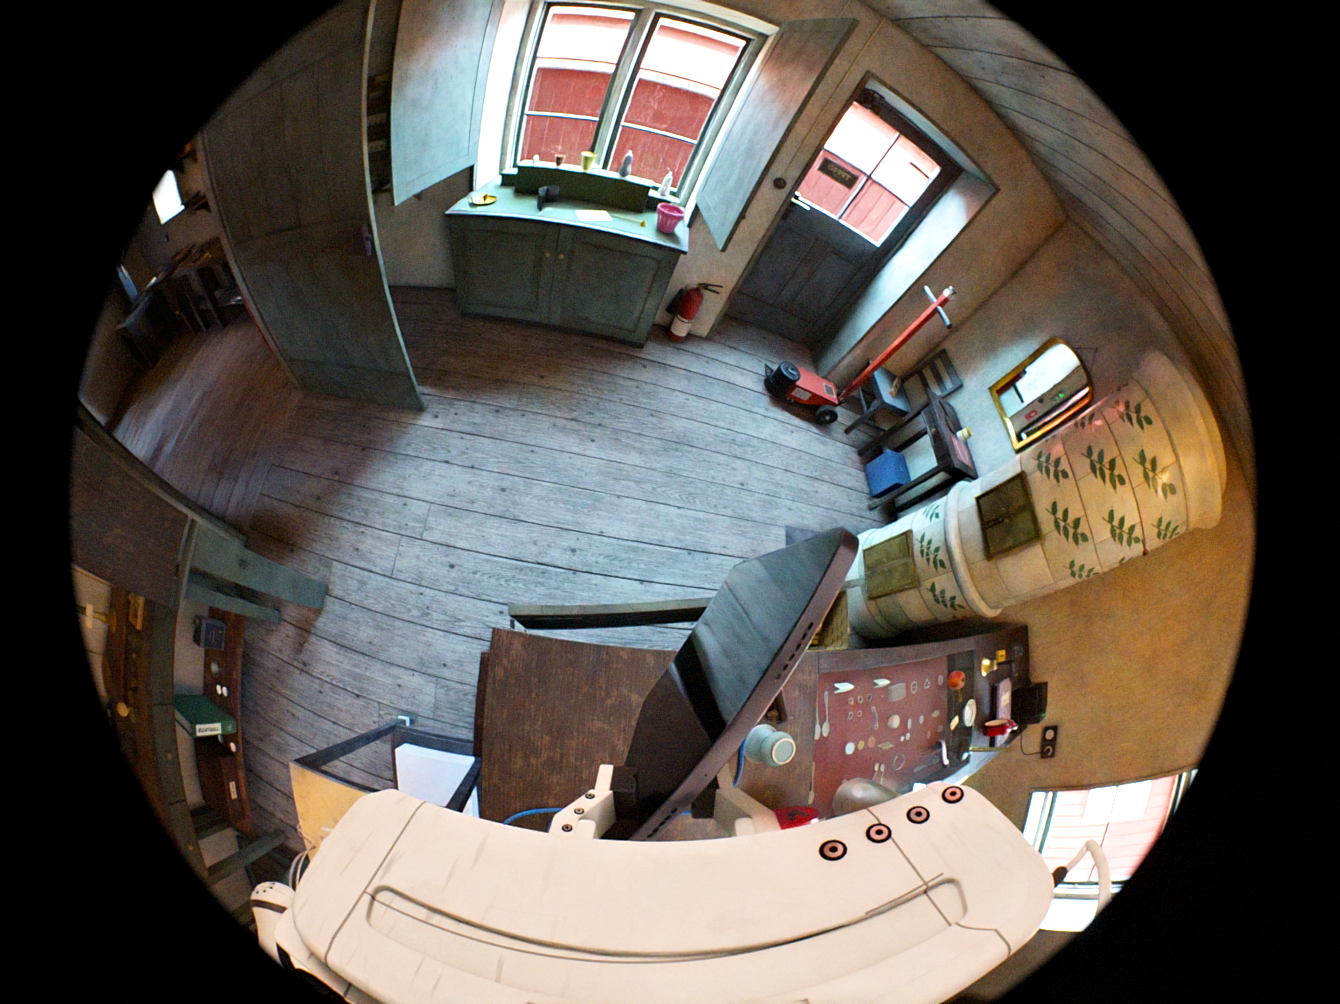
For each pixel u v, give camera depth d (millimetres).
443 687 1173
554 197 1339
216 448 981
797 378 2208
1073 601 893
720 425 2092
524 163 1206
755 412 2226
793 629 103
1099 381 771
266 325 872
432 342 1735
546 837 68
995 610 1142
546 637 596
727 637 182
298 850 452
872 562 1688
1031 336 1200
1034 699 861
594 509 1671
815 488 2144
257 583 647
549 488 1642
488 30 382
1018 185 687
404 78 347
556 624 1048
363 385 1356
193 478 841
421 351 1692
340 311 918
